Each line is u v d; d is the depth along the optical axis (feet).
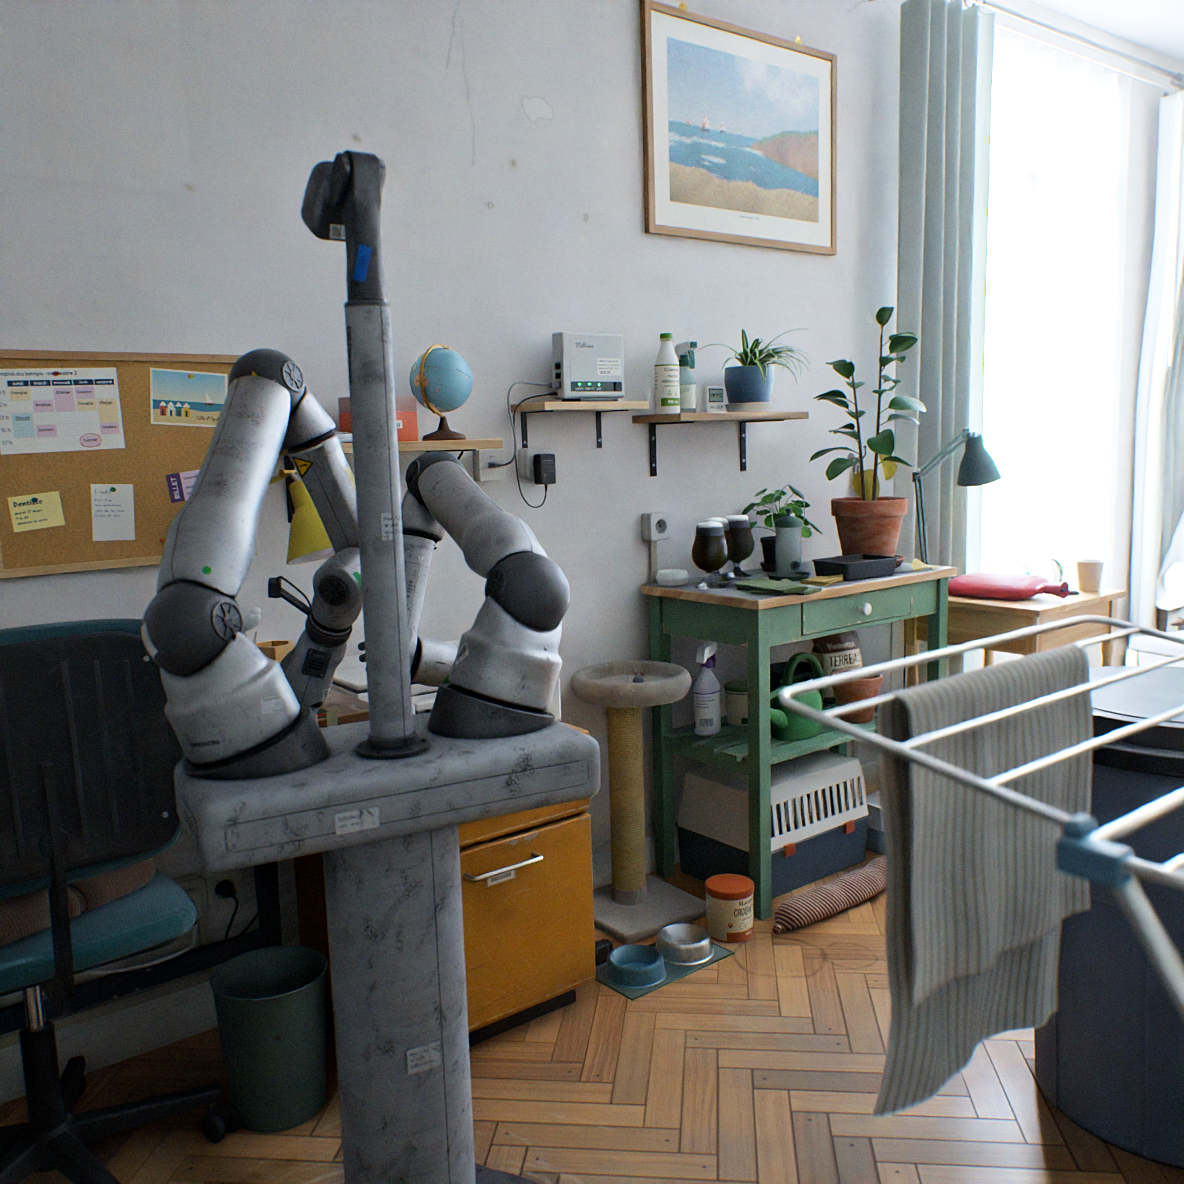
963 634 10.236
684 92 9.275
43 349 6.456
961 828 3.071
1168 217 14.139
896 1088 3.148
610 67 8.828
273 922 7.438
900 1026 3.118
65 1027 6.861
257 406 4.553
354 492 5.032
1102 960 5.831
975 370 11.521
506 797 4.312
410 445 7.251
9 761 4.729
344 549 5.052
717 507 10.044
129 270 6.711
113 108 6.571
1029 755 3.233
